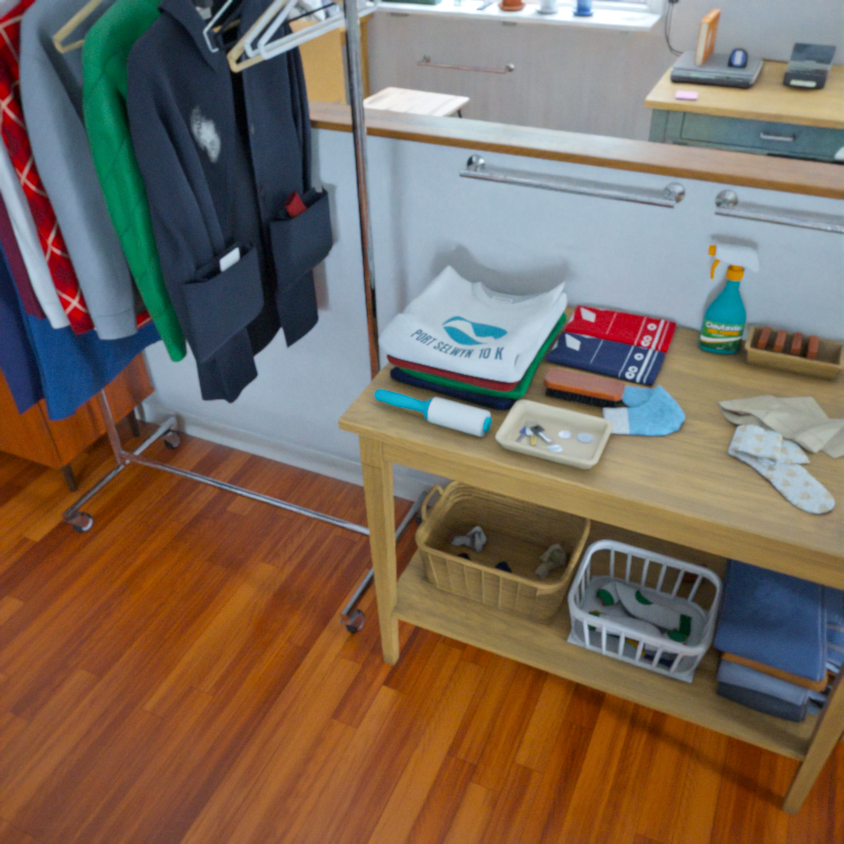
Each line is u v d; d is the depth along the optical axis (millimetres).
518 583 1793
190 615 2151
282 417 2517
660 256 1726
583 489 1391
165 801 1757
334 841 1684
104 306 1759
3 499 2518
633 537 2064
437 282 1711
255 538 2366
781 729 1642
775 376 1628
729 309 1636
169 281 1594
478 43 4001
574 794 1752
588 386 1548
